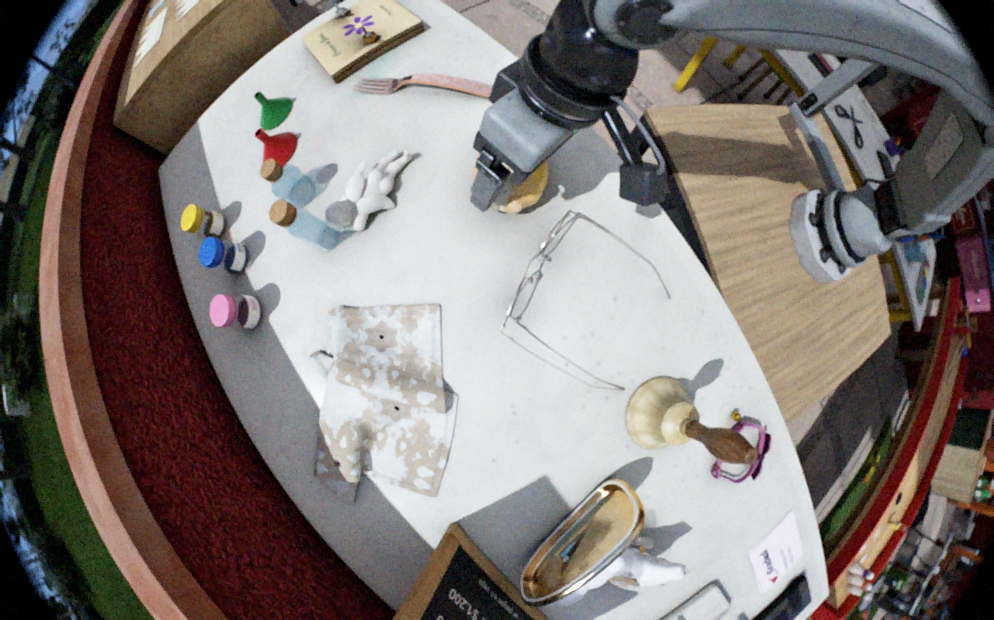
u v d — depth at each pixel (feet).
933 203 0.404
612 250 1.140
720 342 1.125
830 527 3.433
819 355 1.417
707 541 1.083
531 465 1.105
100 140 0.667
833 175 1.176
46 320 0.374
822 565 1.052
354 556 1.083
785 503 1.086
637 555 0.968
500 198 1.010
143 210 1.040
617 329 1.127
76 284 0.484
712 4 0.249
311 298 1.133
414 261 1.139
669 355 1.123
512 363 1.122
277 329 1.128
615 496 1.028
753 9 0.227
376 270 1.137
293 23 3.898
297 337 1.126
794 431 3.547
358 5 1.130
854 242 1.048
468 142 1.160
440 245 1.141
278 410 1.113
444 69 1.180
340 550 1.084
